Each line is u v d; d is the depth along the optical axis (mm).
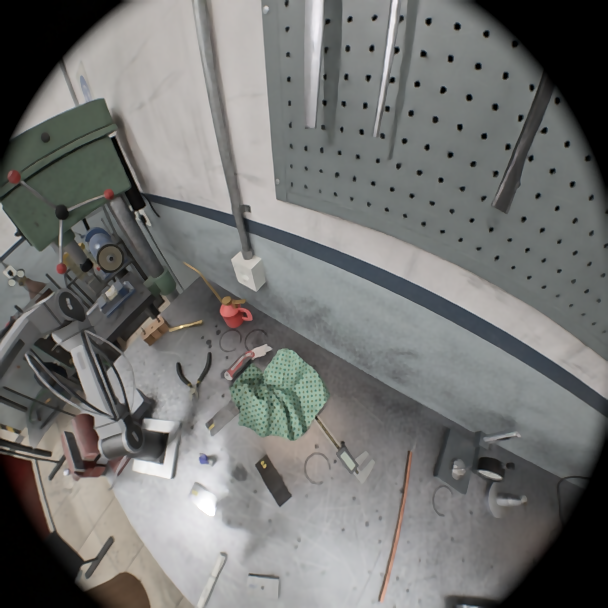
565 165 72
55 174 284
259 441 430
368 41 106
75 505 738
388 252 266
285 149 229
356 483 369
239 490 364
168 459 379
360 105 151
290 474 387
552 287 130
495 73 72
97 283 795
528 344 196
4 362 107
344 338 484
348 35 109
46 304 181
